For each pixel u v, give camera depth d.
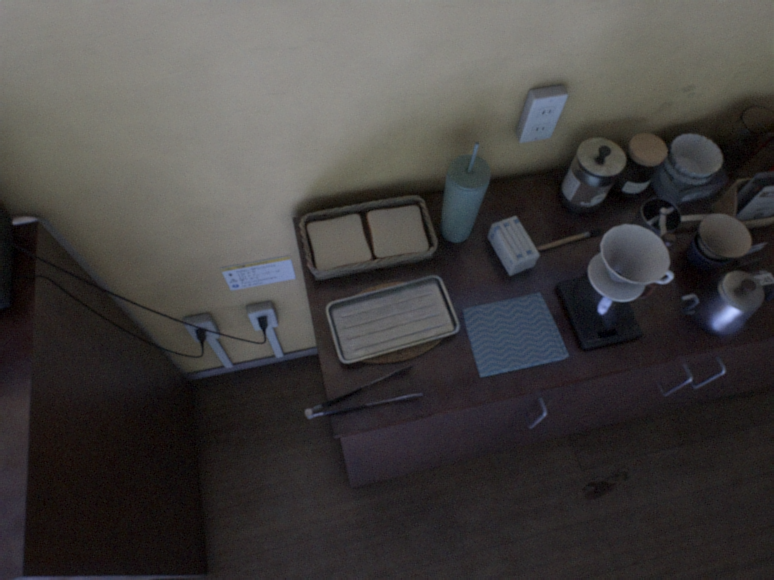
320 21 0.833
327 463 1.826
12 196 0.996
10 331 0.931
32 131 0.884
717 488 1.845
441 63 0.959
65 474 0.946
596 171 1.140
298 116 0.989
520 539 1.750
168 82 0.864
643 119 1.237
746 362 1.417
